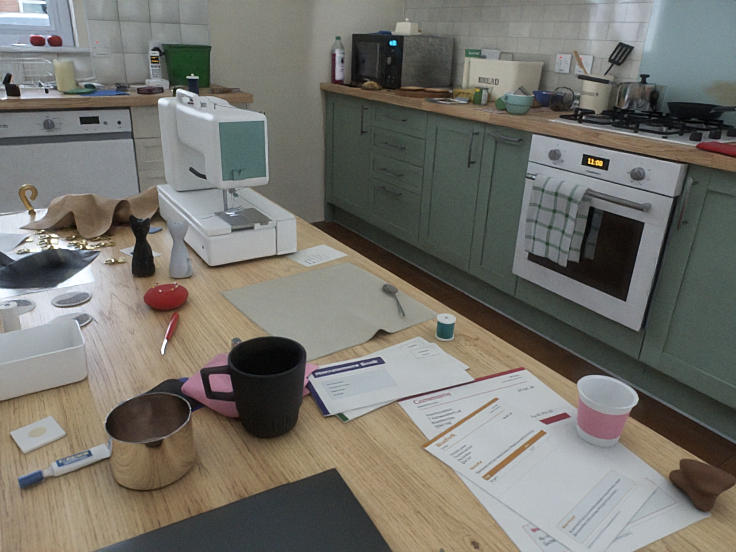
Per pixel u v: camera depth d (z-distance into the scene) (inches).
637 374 82.58
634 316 76.57
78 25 106.79
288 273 43.45
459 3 126.17
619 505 22.67
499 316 103.27
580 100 97.96
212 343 33.31
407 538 20.88
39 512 21.33
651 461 25.28
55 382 28.44
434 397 29.08
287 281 41.96
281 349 26.86
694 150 66.09
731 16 81.57
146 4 111.54
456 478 23.83
